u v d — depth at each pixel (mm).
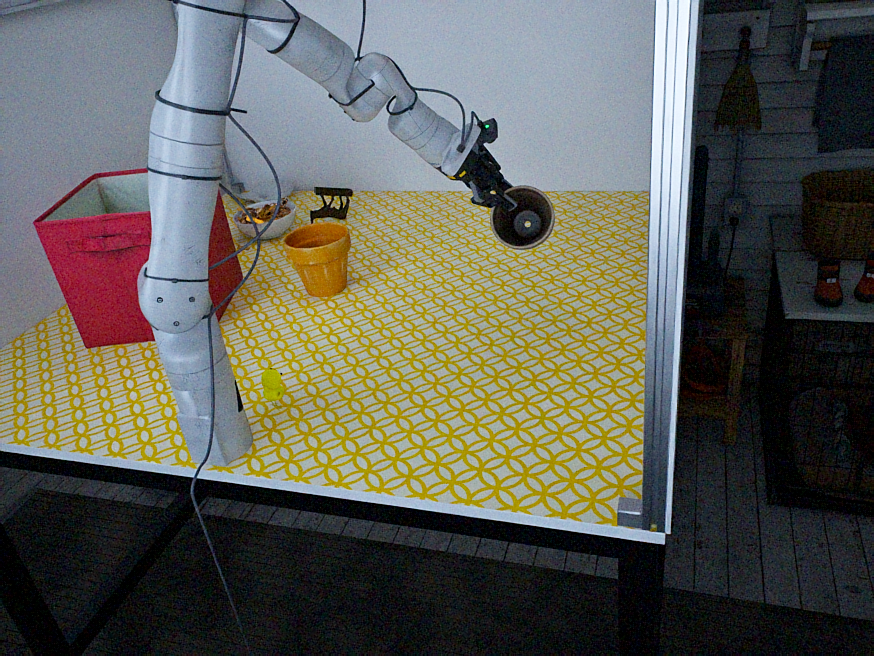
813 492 2169
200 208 981
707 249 2466
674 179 717
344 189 1987
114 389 1396
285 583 2111
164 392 1368
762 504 2168
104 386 1410
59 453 1255
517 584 2015
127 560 1954
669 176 724
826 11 1842
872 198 2153
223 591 2112
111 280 1460
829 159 2218
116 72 1859
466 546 2157
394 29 1917
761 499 2185
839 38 1952
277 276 1744
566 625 1890
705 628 1840
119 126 1877
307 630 1966
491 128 1206
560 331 1393
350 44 1972
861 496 2043
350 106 1123
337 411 1255
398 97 1155
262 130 2183
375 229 1923
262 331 1524
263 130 2182
